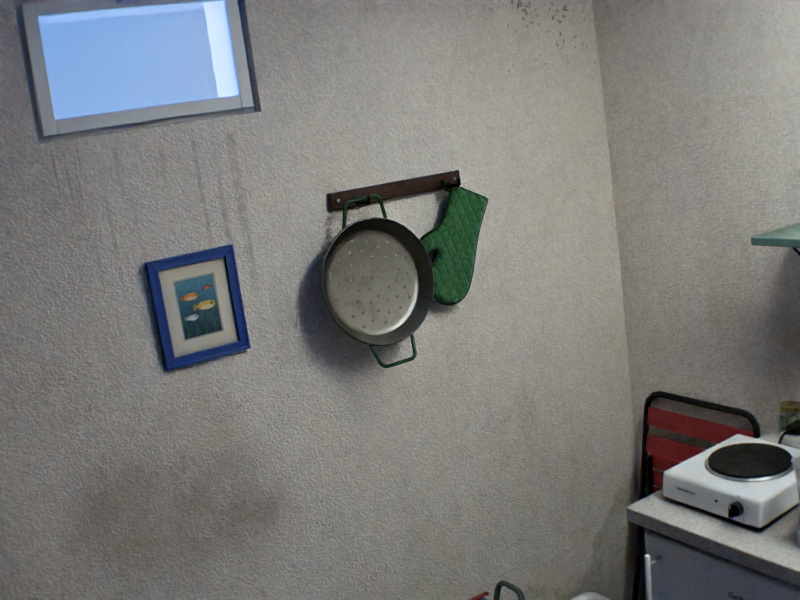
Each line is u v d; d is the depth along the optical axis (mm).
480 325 2332
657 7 2246
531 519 2505
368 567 2217
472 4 2217
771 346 2190
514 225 2361
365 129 2088
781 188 2060
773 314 2163
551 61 2376
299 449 2078
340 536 2163
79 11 1709
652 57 2303
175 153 1846
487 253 2321
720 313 2310
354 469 2166
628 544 2747
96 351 1797
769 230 2118
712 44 2129
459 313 2291
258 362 1999
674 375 2504
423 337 2237
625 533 2733
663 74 2286
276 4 1933
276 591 2080
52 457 1766
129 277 1820
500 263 2348
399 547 2263
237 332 1954
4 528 1722
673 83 2265
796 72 1948
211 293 1910
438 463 2303
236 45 1897
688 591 1769
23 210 1689
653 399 2598
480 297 2323
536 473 2496
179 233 1869
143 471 1875
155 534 1903
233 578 2016
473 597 2189
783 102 1998
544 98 2375
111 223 1788
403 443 2237
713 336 2348
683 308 2419
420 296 2134
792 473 1732
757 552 1581
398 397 2215
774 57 1988
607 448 2644
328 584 2158
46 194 1710
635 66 2361
